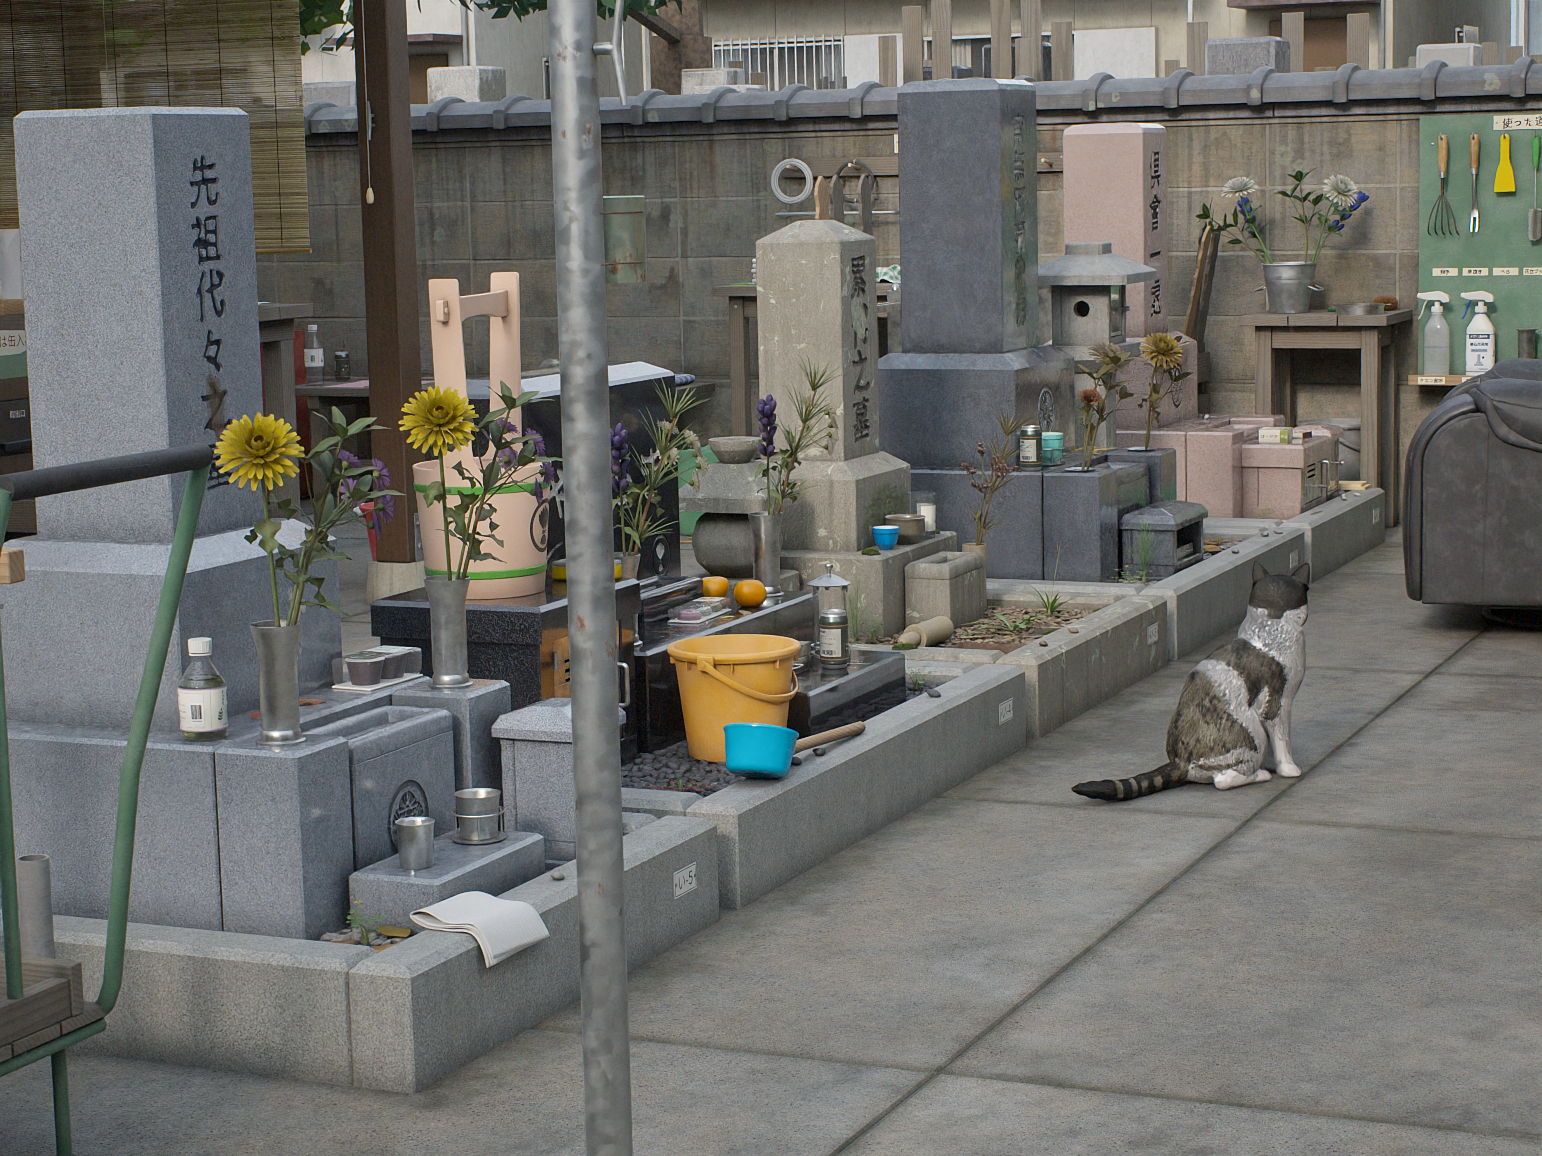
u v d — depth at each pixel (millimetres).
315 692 4310
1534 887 4545
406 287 7779
